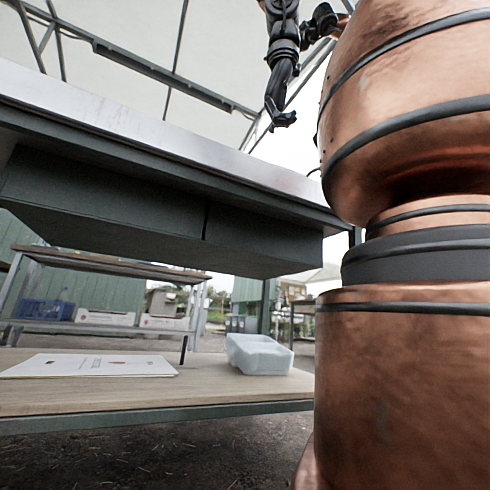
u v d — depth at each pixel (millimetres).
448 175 355
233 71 2086
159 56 2089
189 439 900
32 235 3559
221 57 1967
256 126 2538
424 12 359
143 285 4053
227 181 701
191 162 642
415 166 348
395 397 242
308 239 985
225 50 1893
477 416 203
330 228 990
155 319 2419
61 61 2120
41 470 666
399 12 381
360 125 378
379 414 250
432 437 215
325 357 340
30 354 809
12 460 695
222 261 1031
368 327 281
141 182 743
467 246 276
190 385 618
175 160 640
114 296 3832
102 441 835
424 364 233
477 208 324
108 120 565
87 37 1962
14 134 595
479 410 204
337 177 429
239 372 821
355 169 392
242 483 685
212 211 826
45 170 640
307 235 988
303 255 955
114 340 3464
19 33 1978
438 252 289
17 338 2291
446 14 343
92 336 3653
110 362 765
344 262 415
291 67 487
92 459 734
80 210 654
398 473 225
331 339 332
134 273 2794
